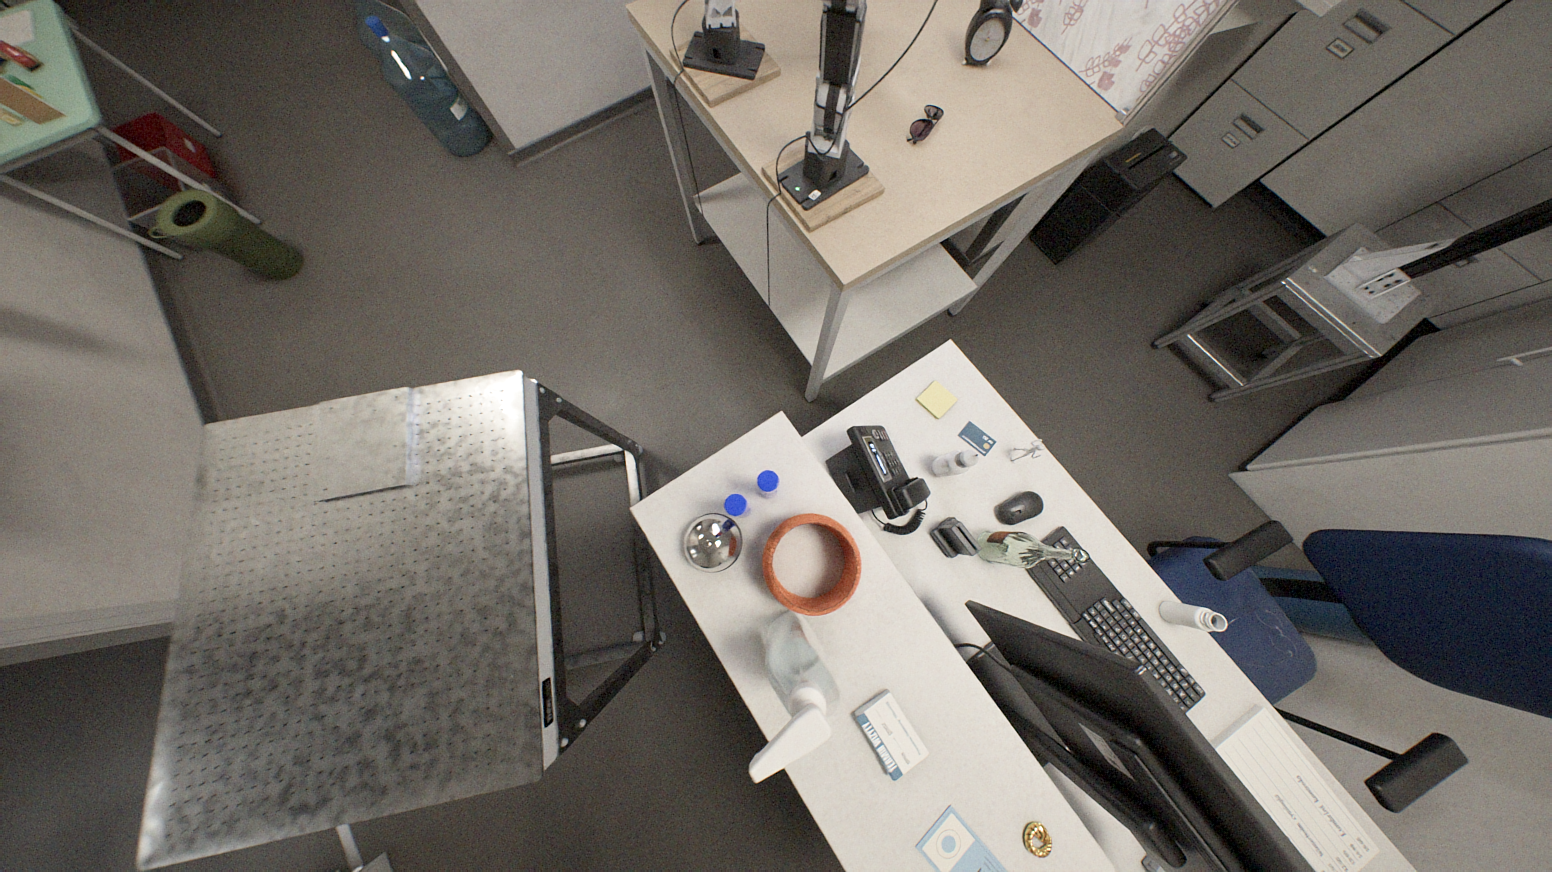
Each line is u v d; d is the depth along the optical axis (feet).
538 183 6.265
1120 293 5.825
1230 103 5.401
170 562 4.054
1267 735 2.293
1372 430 4.231
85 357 4.429
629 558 4.891
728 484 1.658
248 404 5.355
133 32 7.027
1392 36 4.222
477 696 2.217
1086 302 5.786
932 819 1.378
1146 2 2.602
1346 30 4.418
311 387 5.418
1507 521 3.432
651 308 5.734
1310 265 4.139
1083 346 5.614
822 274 2.913
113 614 3.514
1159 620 2.483
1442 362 4.559
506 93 5.519
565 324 5.666
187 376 5.230
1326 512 4.499
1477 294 4.947
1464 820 2.752
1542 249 4.454
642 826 4.226
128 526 3.942
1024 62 3.151
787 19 3.257
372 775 2.129
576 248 5.975
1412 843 2.798
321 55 6.911
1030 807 1.387
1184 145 6.002
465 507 2.470
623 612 4.740
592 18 5.380
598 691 3.004
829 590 1.558
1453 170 4.627
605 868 4.137
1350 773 3.287
